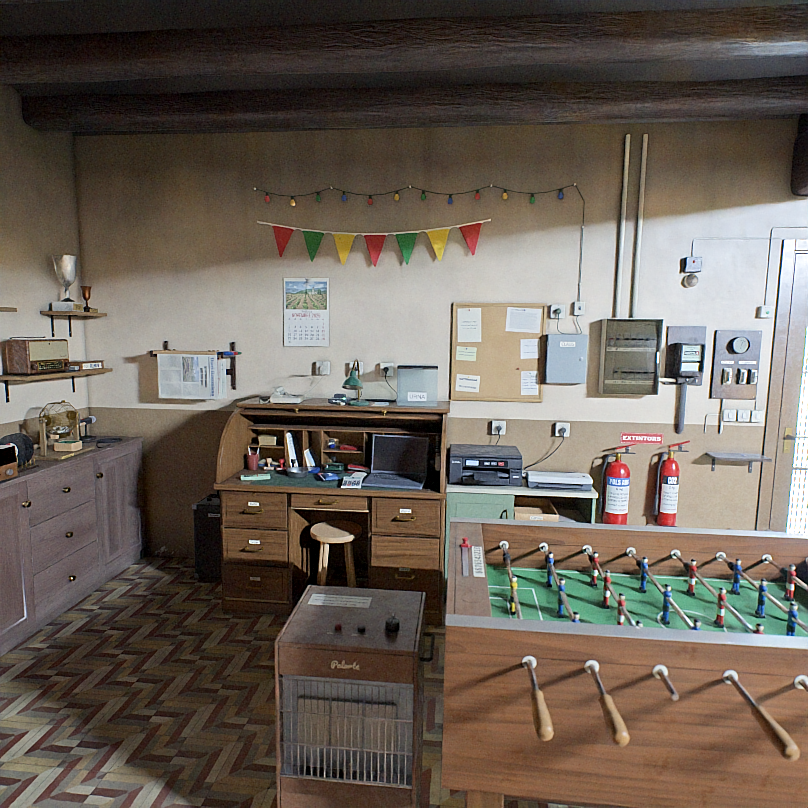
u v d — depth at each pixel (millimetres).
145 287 3714
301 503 3024
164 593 3374
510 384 3527
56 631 2934
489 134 3375
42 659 2685
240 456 3313
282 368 3683
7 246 3135
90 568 3302
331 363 3645
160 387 3602
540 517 3198
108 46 2494
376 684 1594
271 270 3613
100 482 3377
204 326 3704
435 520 2957
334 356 3637
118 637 2885
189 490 3856
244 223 3595
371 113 3038
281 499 3032
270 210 3567
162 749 2118
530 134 3351
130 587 3447
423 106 2996
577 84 2912
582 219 3378
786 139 3211
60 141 3526
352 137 3461
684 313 3382
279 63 2468
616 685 1264
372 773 1621
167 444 3832
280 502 3033
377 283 3552
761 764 1251
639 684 1258
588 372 3482
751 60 2730
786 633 1521
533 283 3453
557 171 3361
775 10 2214
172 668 2627
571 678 1273
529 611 1678
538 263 3435
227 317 3681
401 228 3496
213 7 2341
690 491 3505
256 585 3106
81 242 3723
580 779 1300
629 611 1687
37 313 3371
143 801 1883
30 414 3337
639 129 3286
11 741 2149
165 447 3836
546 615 1656
